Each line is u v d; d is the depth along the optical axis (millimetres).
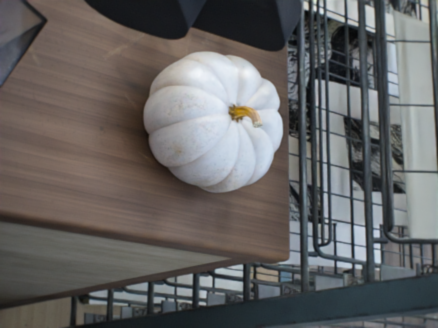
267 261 776
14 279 892
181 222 709
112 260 789
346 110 1251
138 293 1179
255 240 755
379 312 792
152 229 690
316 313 846
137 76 711
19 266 821
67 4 683
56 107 658
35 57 656
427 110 1090
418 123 1073
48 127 651
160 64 729
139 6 112
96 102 681
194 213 719
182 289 1639
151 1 109
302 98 956
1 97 631
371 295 801
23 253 761
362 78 895
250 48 798
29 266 821
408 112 1065
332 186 1203
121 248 737
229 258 776
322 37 1383
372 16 1332
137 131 700
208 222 727
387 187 859
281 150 796
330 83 1236
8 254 766
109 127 684
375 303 796
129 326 1061
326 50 970
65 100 664
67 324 1502
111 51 700
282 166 793
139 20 115
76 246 730
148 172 699
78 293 979
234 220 744
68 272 850
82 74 679
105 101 687
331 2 1281
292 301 872
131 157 692
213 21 123
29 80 649
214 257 772
